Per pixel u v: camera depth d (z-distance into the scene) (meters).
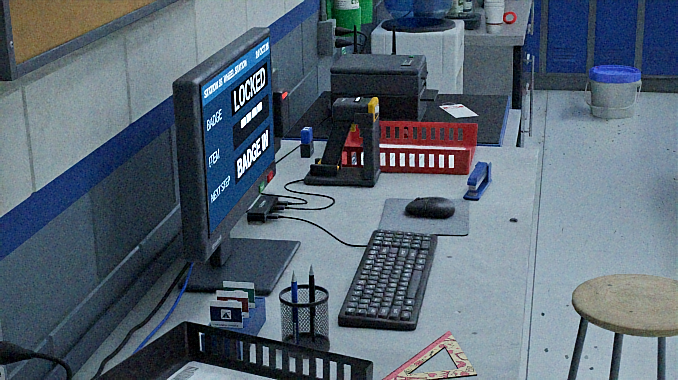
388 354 1.862
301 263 2.251
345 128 2.700
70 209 1.838
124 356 1.876
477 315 2.000
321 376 1.794
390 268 2.156
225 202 2.054
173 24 2.293
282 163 2.905
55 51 1.696
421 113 3.257
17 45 1.585
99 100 1.937
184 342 1.852
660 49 7.342
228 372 1.804
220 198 2.022
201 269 2.194
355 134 3.056
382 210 2.542
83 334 1.909
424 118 3.305
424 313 2.012
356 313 1.964
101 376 1.671
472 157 2.878
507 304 2.042
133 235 2.119
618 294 2.718
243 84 2.140
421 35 4.269
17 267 1.663
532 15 5.879
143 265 2.180
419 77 3.172
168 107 2.282
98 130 1.938
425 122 3.011
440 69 4.294
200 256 1.958
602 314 2.613
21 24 1.594
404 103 3.177
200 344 1.913
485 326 1.956
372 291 2.051
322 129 3.213
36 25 1.640
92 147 1.916
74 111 1.838
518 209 2.529
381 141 3.048
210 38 2.540
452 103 3.469
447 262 2.239
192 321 2.001
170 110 2.295
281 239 2.381
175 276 2.200
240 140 2.134
